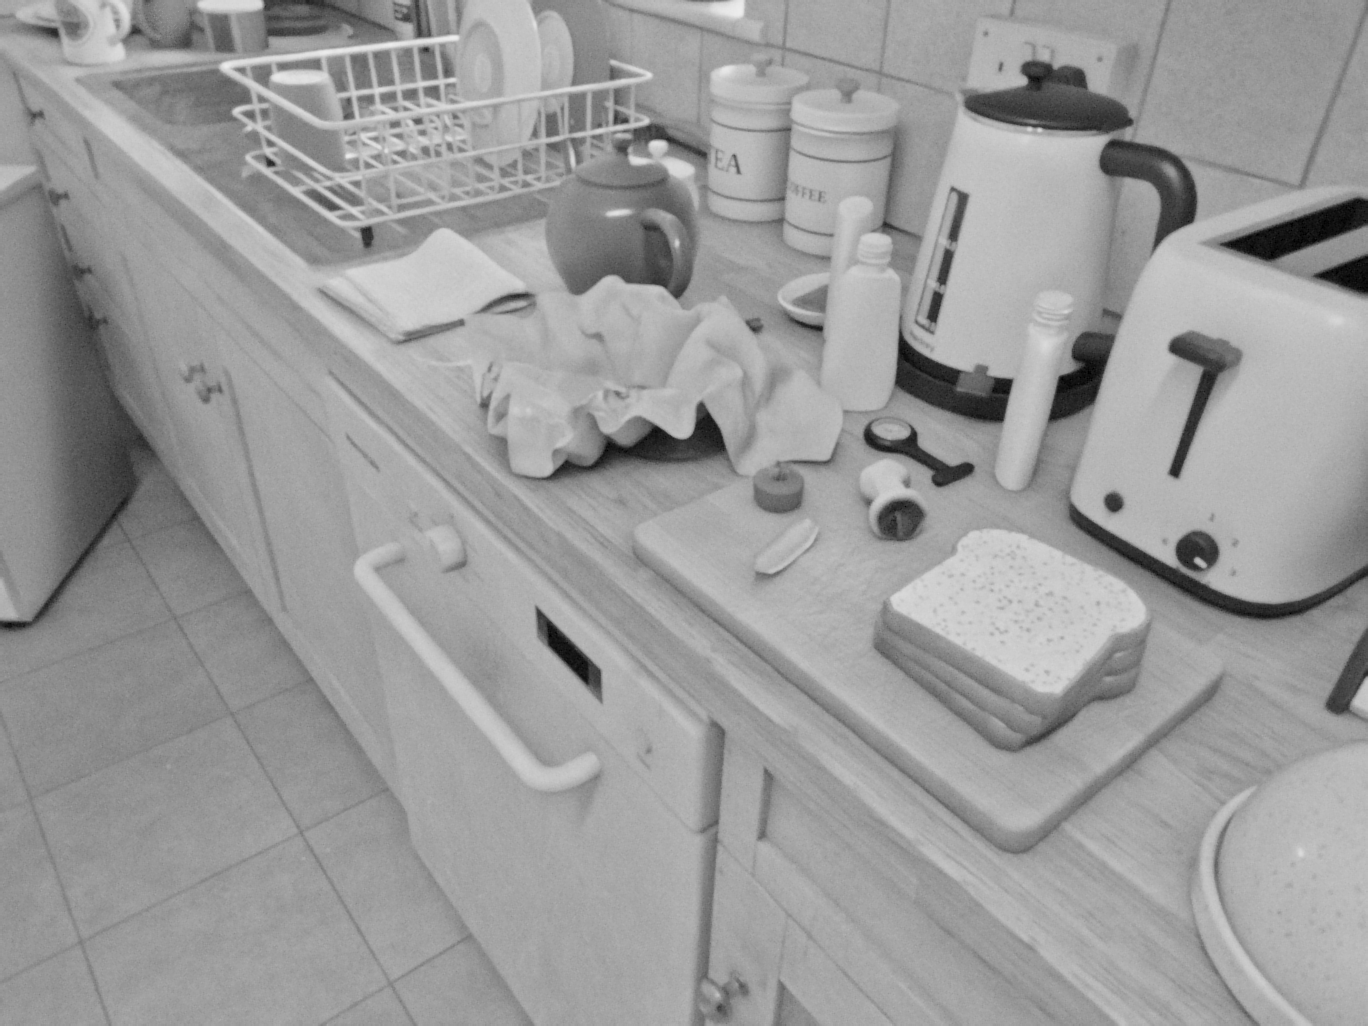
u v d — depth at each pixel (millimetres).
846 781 526
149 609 2004
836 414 758
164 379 1851
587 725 812
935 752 519
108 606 2008
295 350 1155
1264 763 543
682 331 792
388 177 1292
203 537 2195
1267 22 819
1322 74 801
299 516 1397
